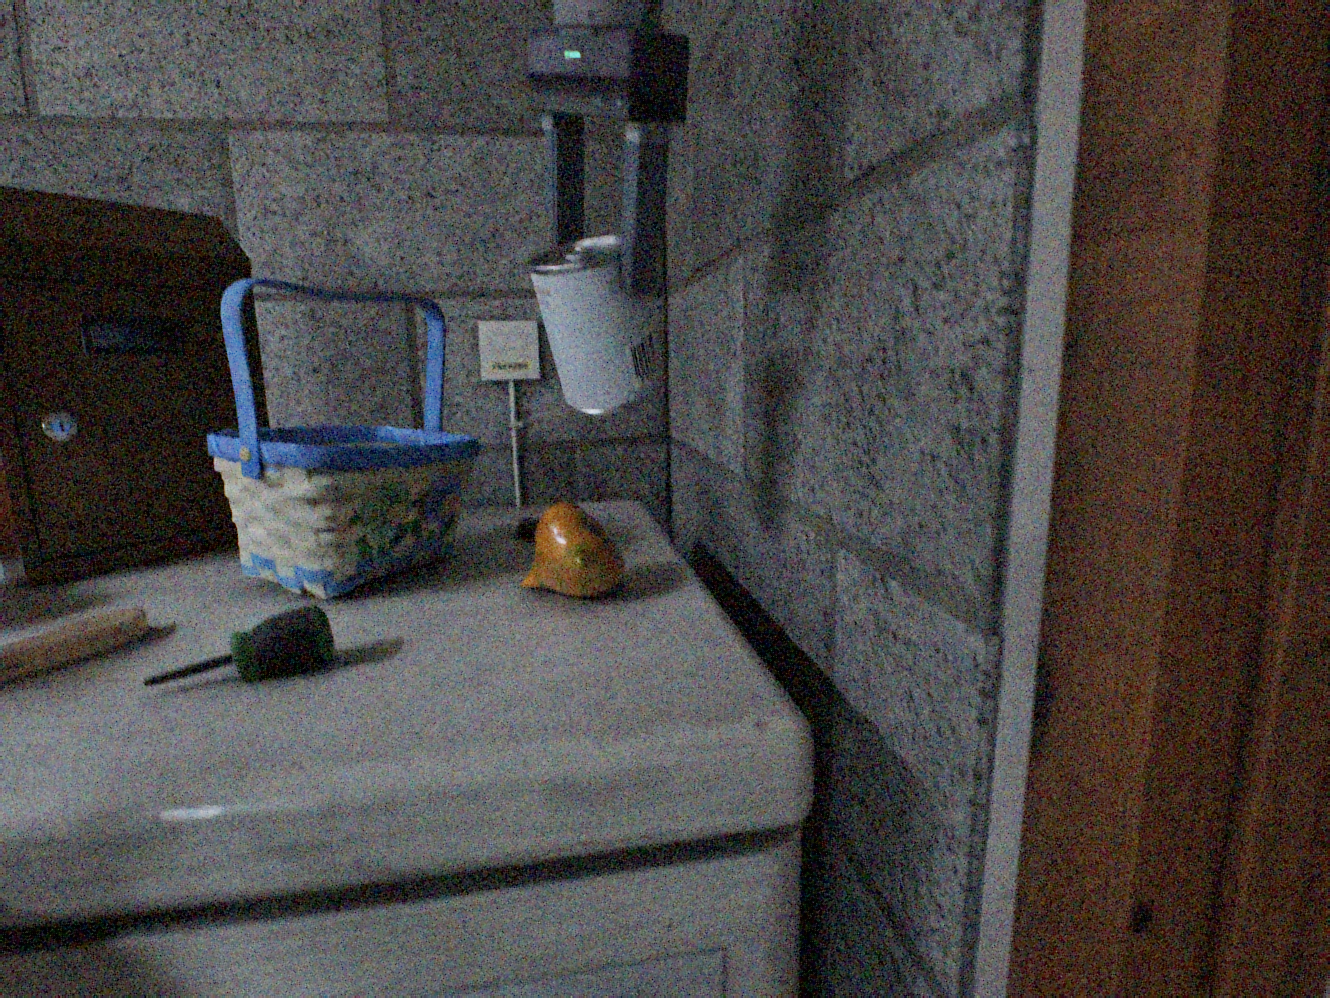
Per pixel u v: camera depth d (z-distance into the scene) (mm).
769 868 357
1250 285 246
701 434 900
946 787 372
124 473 631
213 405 688
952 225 339
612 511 841
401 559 578
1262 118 235
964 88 321
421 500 575
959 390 341
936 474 366
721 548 828
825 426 506
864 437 446
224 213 961
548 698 372
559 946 342
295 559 521
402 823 312
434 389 662
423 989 333
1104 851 300
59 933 307
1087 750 307
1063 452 313
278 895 315
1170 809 284
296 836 304
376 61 960
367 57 957
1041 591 332
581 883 338
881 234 409
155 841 293
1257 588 271
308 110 956
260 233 972
